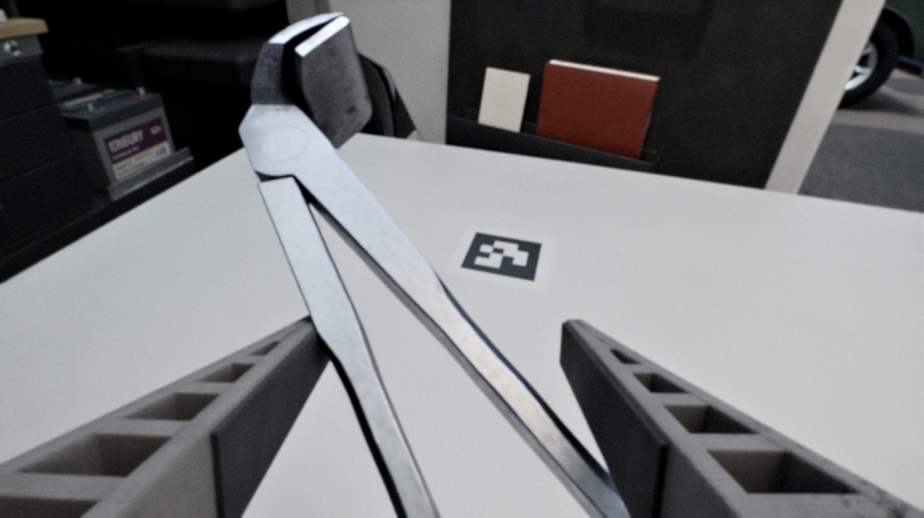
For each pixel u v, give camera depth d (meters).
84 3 1.282
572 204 0.585
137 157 1.101
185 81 1.167
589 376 0.087
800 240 0.534
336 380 0.337
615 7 0.869
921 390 0.349
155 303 0.397
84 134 0.991
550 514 0.262
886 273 0.483
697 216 0.572
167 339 0.363
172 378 0.331
